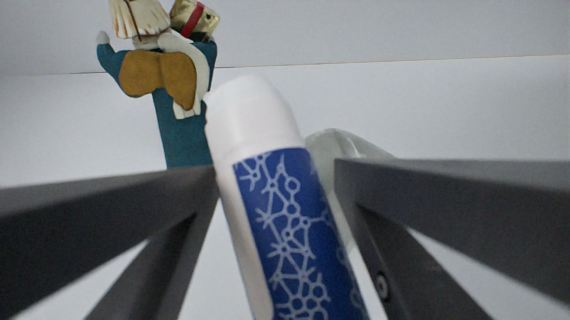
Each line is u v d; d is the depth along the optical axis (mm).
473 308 59
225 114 87
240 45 449
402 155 314
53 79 505
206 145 292
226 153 85
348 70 432
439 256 239
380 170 65
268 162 81
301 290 73
